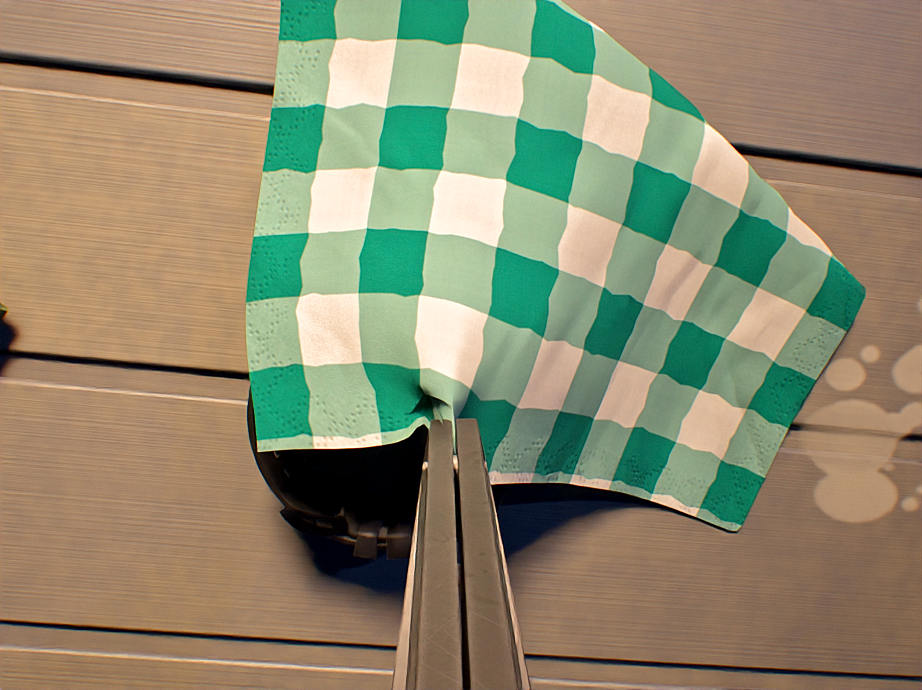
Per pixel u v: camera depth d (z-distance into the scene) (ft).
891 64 0.592
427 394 0.412
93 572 0.593
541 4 0.506
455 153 0.485
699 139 0.533
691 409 0.606
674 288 0.563
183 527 0.594
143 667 0.606
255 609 0.607
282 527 0.600
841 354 0.619
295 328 0.480
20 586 0.590
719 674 0.655
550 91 0.497
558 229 0.489
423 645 0.204
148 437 0.583
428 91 0.499
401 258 0.460
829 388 0.622
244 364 0.582
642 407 0.585
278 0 0.551
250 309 0.500
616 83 0.513
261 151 0.563
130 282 0.568
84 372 0.581
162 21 0.546
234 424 0.587
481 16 0.498
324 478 0.594
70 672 0.602
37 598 0.592
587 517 0.619
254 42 0.553
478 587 0.233
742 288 0.579
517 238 0.471
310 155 0.519
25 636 0.603
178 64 0.551
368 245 0.478
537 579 0.622
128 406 0.579
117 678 0.605
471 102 0.493
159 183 0.560
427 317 0.430
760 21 0.580
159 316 0.572
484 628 0.211
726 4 0.576
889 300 0.616
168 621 0.603
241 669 0.612
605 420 0.561
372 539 0.521
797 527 0.635
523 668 0.340
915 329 0.621
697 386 0.603
